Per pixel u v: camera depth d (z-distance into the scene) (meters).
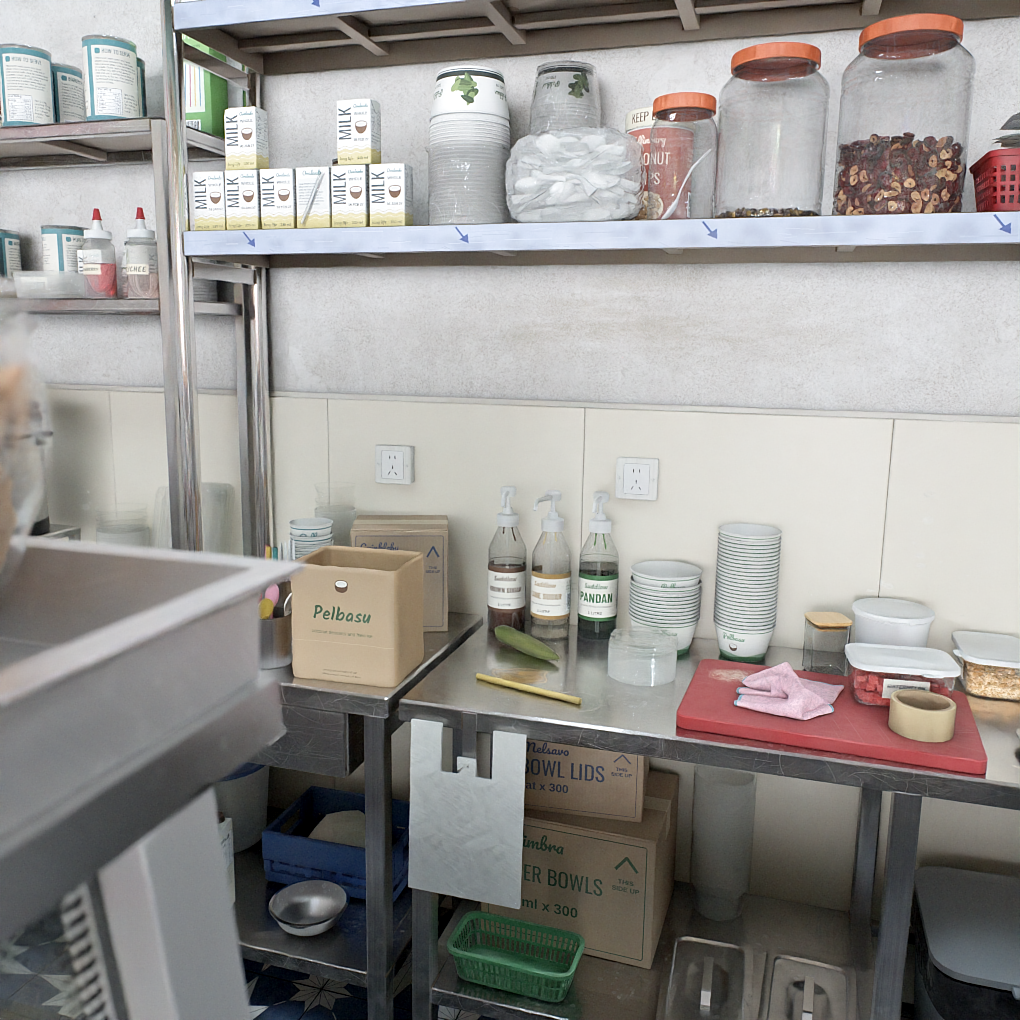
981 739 1.431
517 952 1.733
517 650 1.812
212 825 0.484
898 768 1.331
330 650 1.624
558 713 1.506
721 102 1.572
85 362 2.273
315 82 1.980
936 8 1.603
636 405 1.875
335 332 2.060
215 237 1.753
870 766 1.340
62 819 0.380
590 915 1.729
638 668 1.721
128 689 0.430
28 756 0.374
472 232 1.603
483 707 1.527
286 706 1.631
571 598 1.988
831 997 1.630
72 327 2.268
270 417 2.135
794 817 1.919
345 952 1.742
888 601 1.748
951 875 1.686
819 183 1.609
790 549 1.834
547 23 1.718
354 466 2.092
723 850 1.937
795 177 1.662
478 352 1.968
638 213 1.682
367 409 2.059
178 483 1.893
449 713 1.531
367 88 1.948
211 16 1.683
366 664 1.611
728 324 1.807
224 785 2.018
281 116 2.015
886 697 1.484
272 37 1.871
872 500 1.773
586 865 1.715
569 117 1.683
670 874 1.893
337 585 1.598
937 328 1.699
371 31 1.808
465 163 1.629
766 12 1.683
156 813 0.438
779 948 1.773
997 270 1.655
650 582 1.766
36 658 0.373
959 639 1.683
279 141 2.026
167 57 1.723
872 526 1.781
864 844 1.823
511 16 1.719
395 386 2.038
